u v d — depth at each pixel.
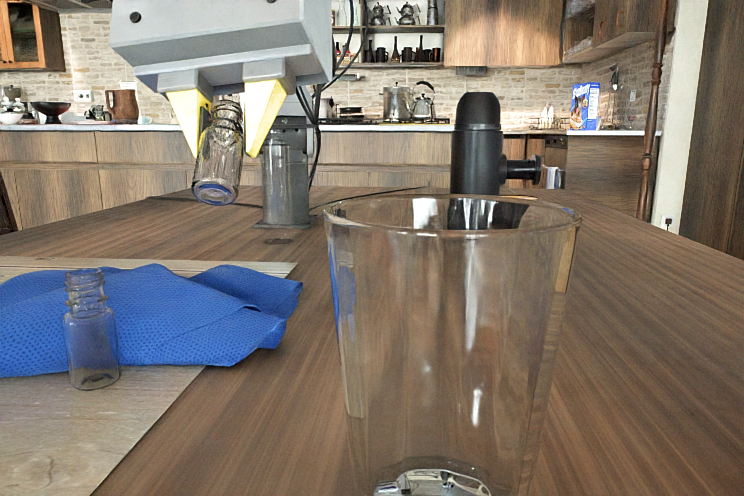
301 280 0.455
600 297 0.410
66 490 0.185
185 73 0.285
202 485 0.191
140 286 0.307
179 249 0.573
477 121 0.579
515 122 5.332
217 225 0.719
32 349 0.260
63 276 0.366
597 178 3.554
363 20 5.048
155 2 0.273
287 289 0.401
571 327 0.347
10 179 2.709
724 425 0.231
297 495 0.186
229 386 0.265
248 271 0.417
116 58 5.515
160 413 0.237
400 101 5.009
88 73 5.578
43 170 2.684
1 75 5.654
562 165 3.645
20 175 2.700
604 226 0.719
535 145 4.481
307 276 0.467
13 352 0.257
